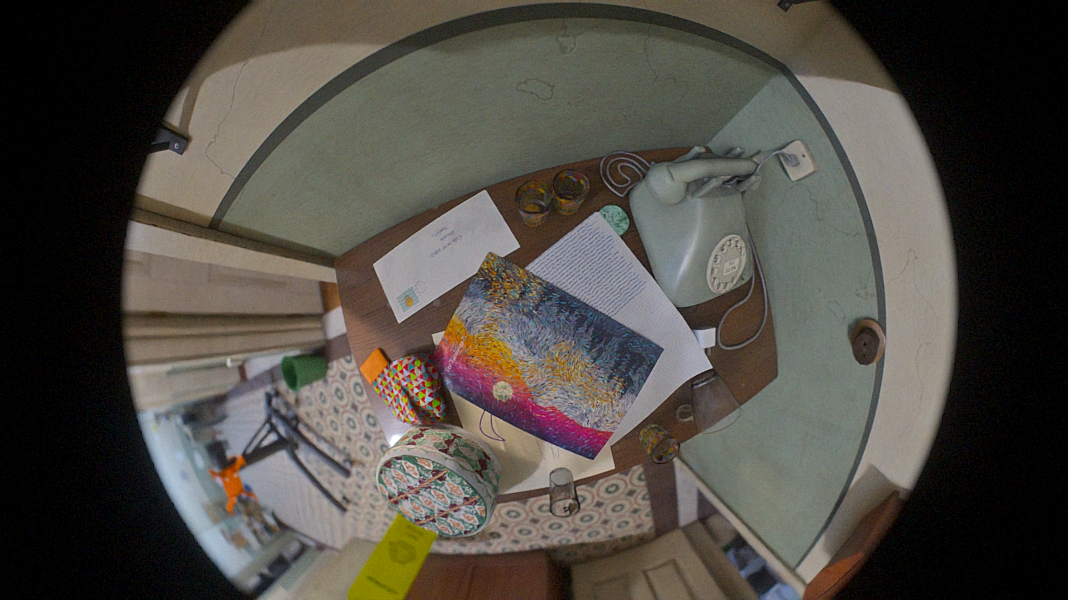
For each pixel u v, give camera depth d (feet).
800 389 0.912
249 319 1.793
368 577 1.313
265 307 2.093
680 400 1.082
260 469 3.313
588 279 1.101
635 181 1.122
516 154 1.010
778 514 0.824
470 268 1.098
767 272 1.127
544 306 1.091
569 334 1.087
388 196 0.932
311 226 0.792
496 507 3.453
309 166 0.496
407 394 1.036
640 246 1.109
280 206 0.546
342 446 3.468
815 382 0.778
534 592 2.132
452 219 1.107
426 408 1.012
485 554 3.364
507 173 1.154
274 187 0.447
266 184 0.405
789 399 1.016
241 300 1.609
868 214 0.281
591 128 0.937
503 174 1.151
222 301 1.234
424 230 1.104
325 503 3.363
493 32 0.355
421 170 0.869
